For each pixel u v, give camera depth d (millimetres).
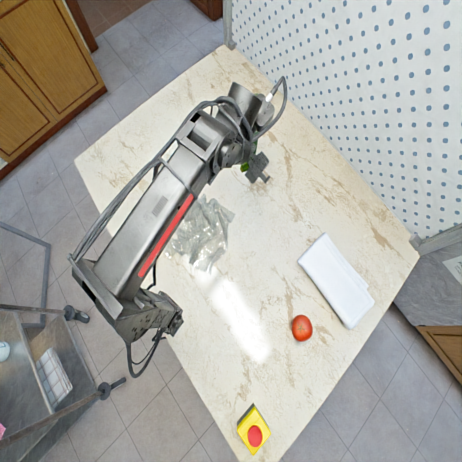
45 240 1573
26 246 1561
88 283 250
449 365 1192
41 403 821
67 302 1447
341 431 1226
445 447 1180
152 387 1306
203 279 710
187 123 314
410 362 1321
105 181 812
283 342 655
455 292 903
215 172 339
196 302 690
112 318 245
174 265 723
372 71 576
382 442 1202
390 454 1183
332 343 651
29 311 993
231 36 976
